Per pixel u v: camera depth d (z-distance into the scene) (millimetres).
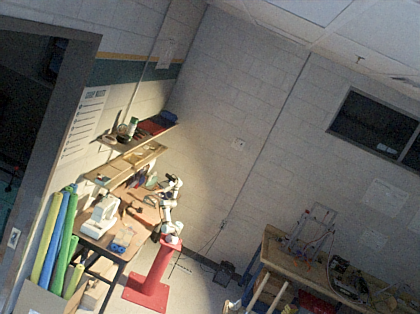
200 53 4568
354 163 4515
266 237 4671
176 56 4181
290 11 2207
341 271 4541
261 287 3126
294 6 1986
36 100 5055
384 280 4730
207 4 4374
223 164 4789
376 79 4057
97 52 2410
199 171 4862
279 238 4508
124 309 3767
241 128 4663
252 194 4802
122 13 2486
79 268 3060
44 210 2765
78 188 3213
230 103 4623
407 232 4566
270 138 4625
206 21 4483
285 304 4476
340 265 4481
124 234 3292
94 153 3191
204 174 4858
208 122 4716
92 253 3971
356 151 4482
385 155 4532
